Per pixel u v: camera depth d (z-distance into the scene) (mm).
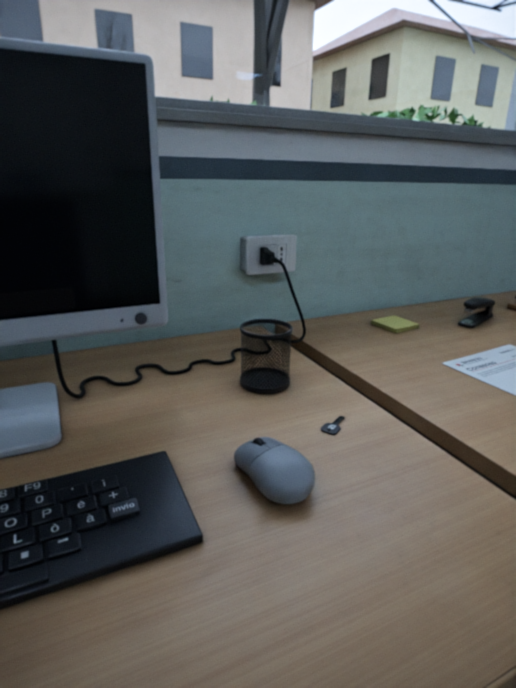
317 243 1022
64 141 489
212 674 295
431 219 1148
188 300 931
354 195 1022
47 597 346
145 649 310
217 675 294
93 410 624
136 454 528
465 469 511
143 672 295
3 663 298
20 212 493
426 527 424
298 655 308
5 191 480
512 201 1259
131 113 508
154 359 800
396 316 1040
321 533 416
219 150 855
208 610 339
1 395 636
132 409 629
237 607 342
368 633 324
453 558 390
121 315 584
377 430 588
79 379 717
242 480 487
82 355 812
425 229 1151
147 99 511
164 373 745
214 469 504
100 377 715
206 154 847
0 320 522
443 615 338
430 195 1120
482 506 453
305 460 467
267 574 371
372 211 1059
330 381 726
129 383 698
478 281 1309
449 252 1217
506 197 1243
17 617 330
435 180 1111
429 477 496
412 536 413
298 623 330
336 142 957
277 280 1008
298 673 296
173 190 842
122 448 539
